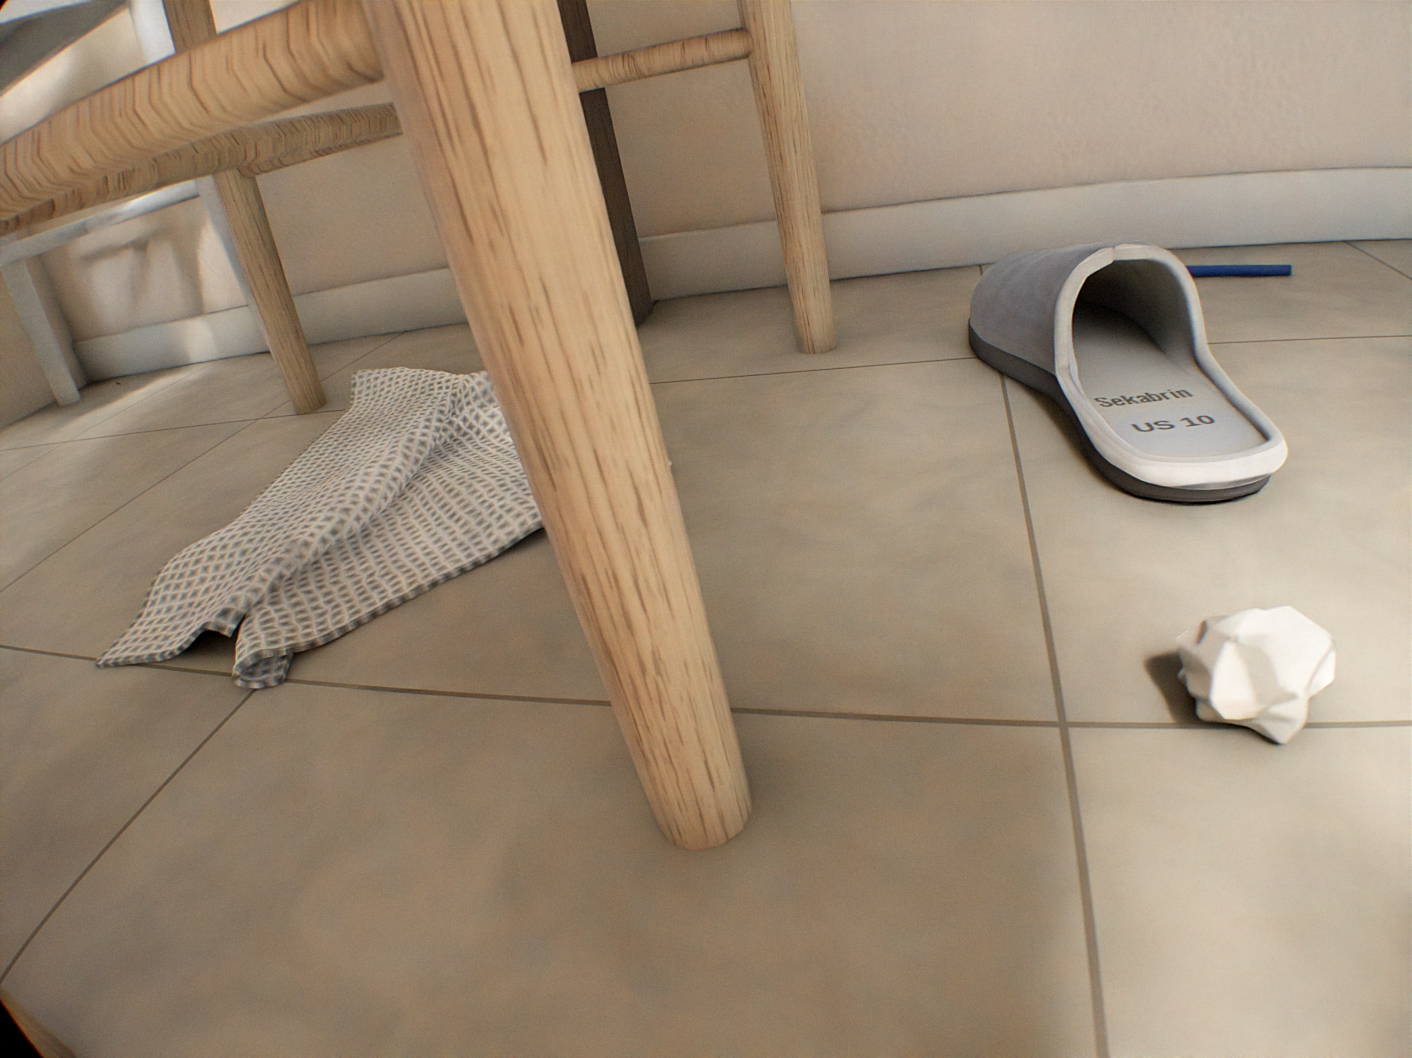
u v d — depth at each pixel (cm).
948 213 63.9
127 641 34.2
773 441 41.6
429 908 19.7
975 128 61.0
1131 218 60.6
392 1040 16.5
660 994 16.8
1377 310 43.7
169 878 21.6
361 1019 17.1
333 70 12.6
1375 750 18.4
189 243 84.7
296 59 12.5
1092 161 60.1
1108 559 27.7
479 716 26.2
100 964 18.9
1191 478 28.2
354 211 77.8
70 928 20.0
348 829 22.6
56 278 92.7
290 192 78.3
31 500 57.9
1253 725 19.5
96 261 89.5
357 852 21.7
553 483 14.8
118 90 13.4
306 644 31.1
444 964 18.2
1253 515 28.3
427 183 12.4
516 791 23.0
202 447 60.2
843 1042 15.2
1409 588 23.2
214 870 21.7
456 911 19.5
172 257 86.4
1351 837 16.5
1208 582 25.6
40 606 39.9
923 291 61.6
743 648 27.0
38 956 19.0
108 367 97.1
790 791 21.3
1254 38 52.3
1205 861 17.1
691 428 45.2
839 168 65.2
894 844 19.3
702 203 69.5
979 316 45.0
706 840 20.0
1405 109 51.4
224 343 89.9
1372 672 20.6
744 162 66.7
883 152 63.7
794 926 17.8
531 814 22.1
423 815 22.7
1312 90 53.0
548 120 11.9
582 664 27.8
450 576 34.6
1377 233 55.9
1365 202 55.0
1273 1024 13.5
